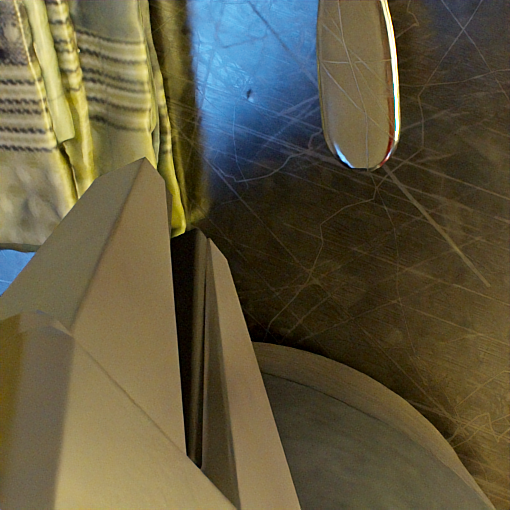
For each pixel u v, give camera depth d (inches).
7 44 11.99
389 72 11.43
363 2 11.29
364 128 11.66
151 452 2.57
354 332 13.56
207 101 12.73
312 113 12.49
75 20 12.10
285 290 13.54
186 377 4.58
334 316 13.53
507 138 12.08
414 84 12.07
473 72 11.86
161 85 12.66
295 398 11.34
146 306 4.21
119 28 11.87
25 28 11.90
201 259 5.03
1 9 11.83
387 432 11.43
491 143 12.14
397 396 13.36
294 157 12.77
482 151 12.20
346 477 10.68
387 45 11.36
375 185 12.68
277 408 11.11
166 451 2.63
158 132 12.72
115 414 2.49
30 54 11.99
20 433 2.27
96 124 12.55
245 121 12.72
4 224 13.28
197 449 4.38
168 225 4.86
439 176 12.45
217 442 4.41
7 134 12.51
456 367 13.43
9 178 12.93
